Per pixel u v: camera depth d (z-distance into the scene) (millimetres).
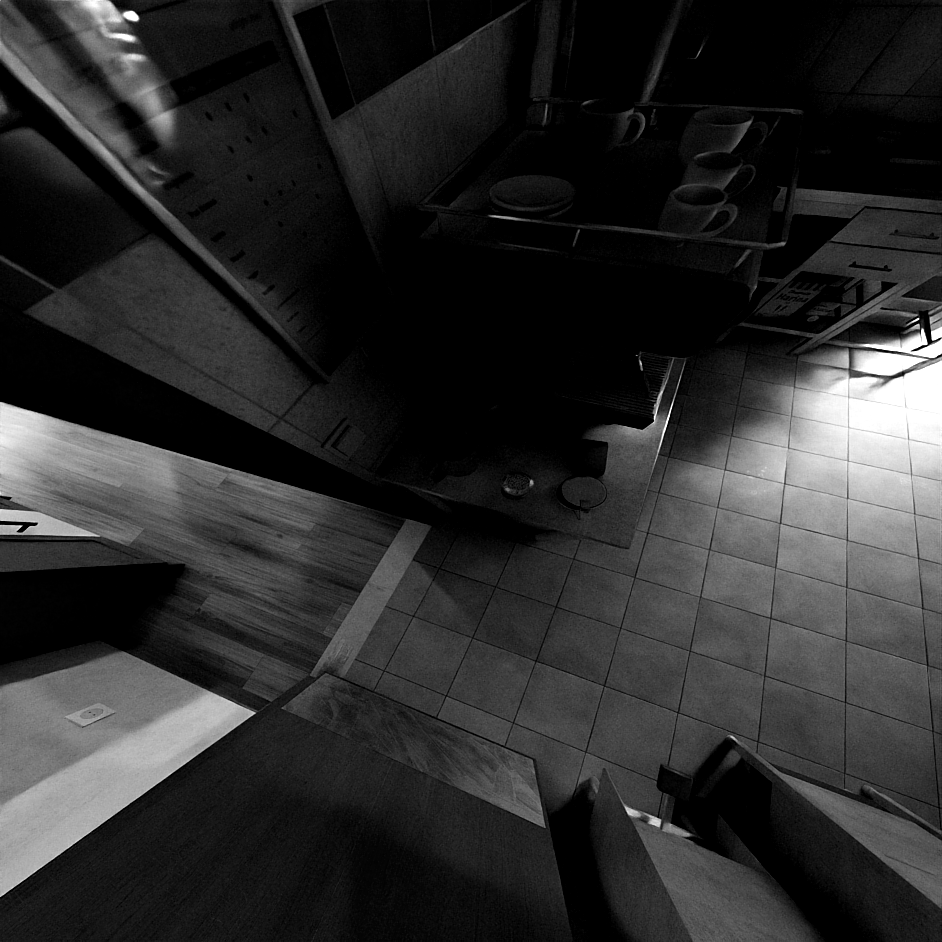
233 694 1200
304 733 904
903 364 1806
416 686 1224
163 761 873
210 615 1373
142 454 1766
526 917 615
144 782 805
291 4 222
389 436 667
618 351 739
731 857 878
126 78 171
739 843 876
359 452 583
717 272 332
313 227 304
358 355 457
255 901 520
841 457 1568
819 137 1249
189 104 196
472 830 763
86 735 879
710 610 1295
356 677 1246
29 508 1544
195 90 195
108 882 490
